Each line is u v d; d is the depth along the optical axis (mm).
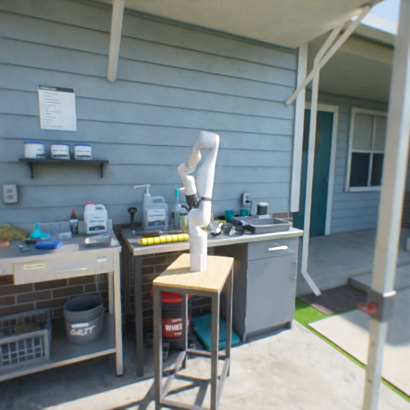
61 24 1878
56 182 1971
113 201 2150
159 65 2178
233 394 1685
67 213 2030
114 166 2129
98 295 2188
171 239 1797
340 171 4956
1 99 1789
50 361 1655
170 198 2340
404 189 5651
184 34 2227
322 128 4614
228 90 2442
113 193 2147
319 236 4865
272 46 2573
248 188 2660
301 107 2773
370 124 5109
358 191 5221
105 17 1979
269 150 2713
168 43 2177
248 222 2311
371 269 3441
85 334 1804
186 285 1340
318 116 4545
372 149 5174
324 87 4294
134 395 1666
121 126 2114
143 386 1735
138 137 2172
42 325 2021
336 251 4012
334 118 4672
